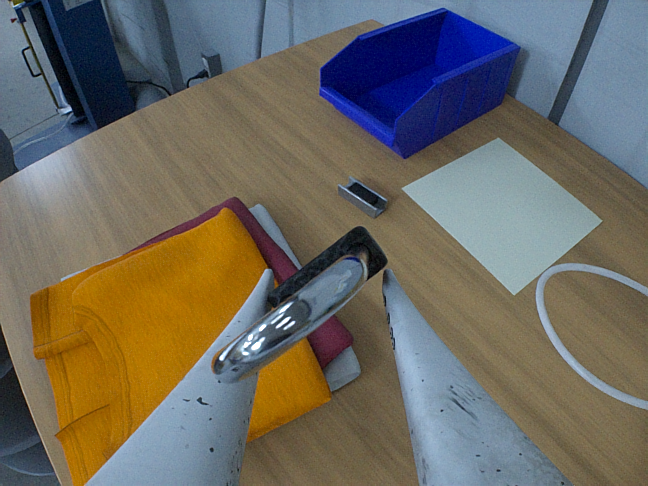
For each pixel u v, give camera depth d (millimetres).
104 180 531
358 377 385
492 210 502
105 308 398
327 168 541
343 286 72
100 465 319
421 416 104
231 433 99
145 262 412
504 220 493
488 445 90
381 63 611
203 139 575
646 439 340
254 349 68
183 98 634
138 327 392
